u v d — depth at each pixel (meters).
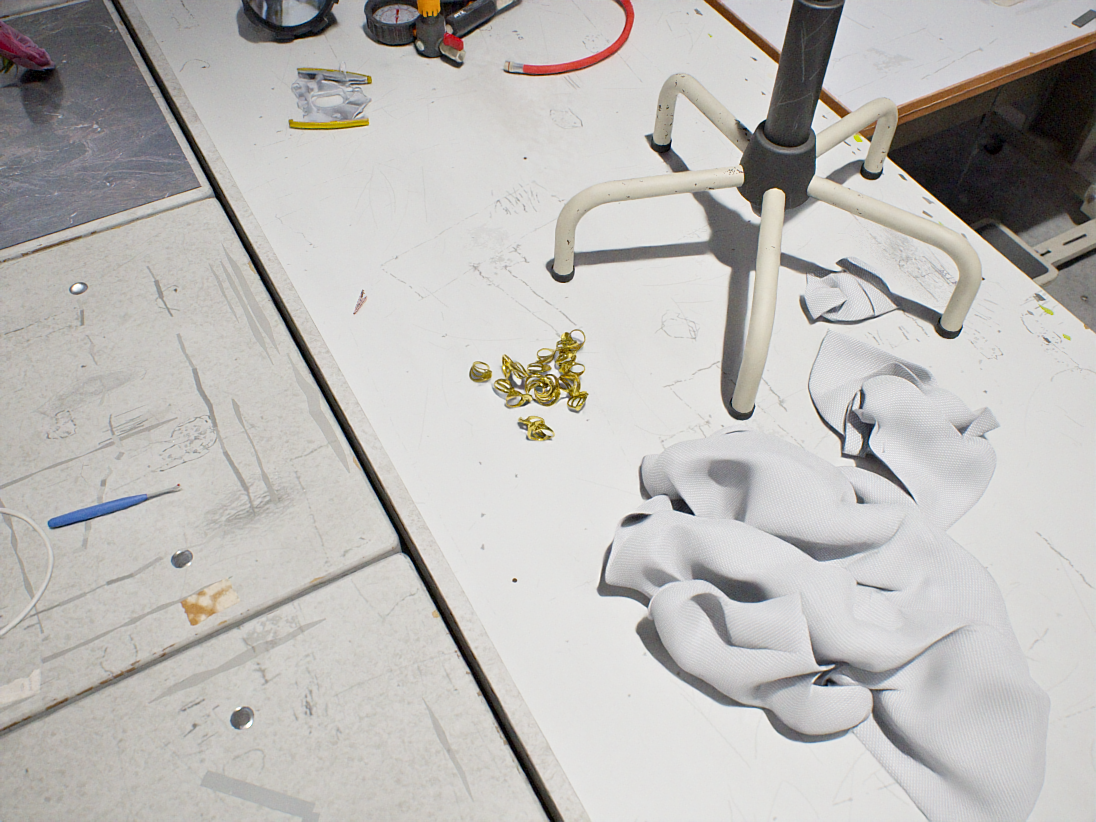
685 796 0.877
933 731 0.864
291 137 1.422
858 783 0.887
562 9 1.631
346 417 1.116
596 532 1.037
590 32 1.592
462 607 0.977
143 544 1.008
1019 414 1.139
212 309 1.203
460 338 1.197
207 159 1.380
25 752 0.881
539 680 0.939
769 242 1.092
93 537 1.012
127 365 1.148
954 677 0.859
